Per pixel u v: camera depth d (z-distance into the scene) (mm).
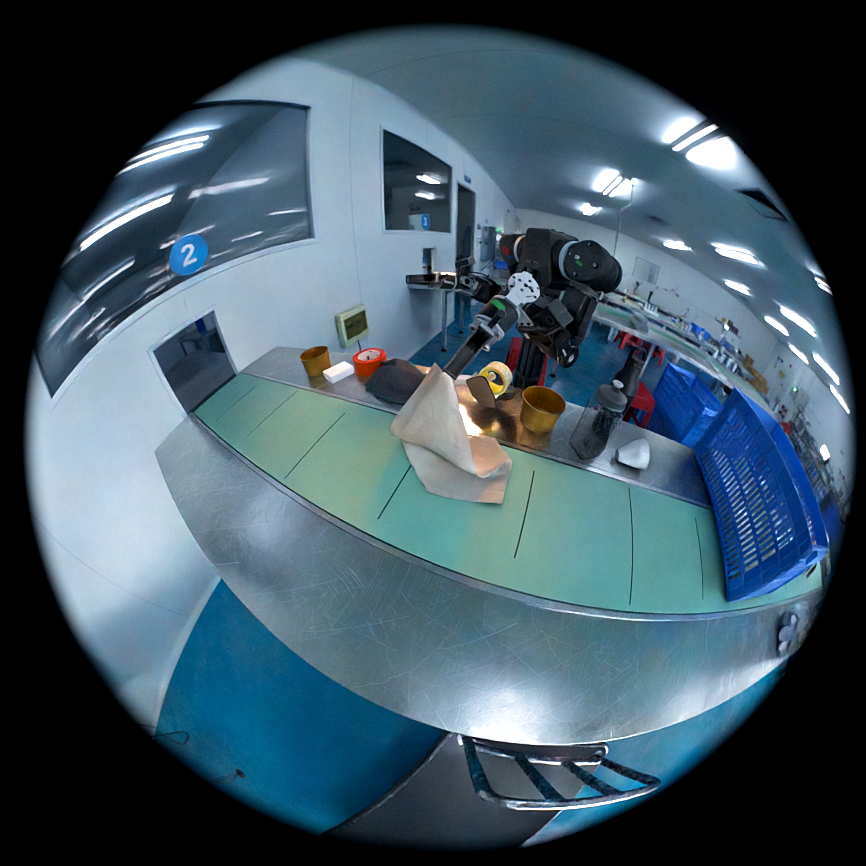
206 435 565
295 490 451
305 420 606
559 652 242
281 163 664
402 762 327
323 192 770
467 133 1148
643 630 229
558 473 487
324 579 330
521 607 304
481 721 173
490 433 572
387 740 418
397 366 677
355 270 1334
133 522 377
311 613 285
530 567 351
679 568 291
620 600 283
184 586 605
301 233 1132
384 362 731
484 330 316
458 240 5101
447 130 1098
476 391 624
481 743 310
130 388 348
